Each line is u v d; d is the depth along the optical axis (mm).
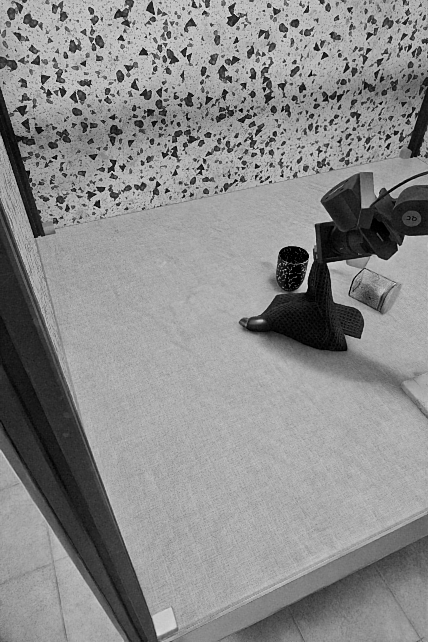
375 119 1483
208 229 1296
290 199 1416
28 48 985
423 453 805
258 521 719
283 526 714
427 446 815
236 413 860
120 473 774
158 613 606
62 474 255
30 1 933
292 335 982
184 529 709
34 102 1060
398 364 949
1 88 1015
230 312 1055
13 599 1308
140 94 1141
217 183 1407
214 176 1386
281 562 677
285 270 1046
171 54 1107
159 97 1164
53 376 190
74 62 1037
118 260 1190
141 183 1306
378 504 740
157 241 1252
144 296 1092
